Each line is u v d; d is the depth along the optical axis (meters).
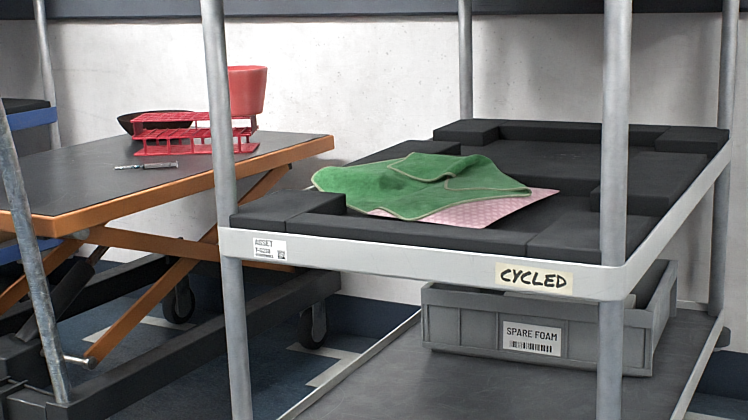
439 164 1.530
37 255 1.517
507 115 2.059
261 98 2.021
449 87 2.109
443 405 1.533
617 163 1.029
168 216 2.584
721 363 1.956
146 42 2.485
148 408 2.014
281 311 2.092
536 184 1.456
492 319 1.684
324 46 2.235
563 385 1.590
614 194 1.038
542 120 2.025
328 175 1.514
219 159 1.261
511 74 2.034
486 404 1.531
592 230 1.143
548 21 1.971
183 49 2.433
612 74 1.009
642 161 1.525
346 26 2.196
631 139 1.808
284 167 2.199
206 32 1.224
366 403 1.550
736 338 1.934
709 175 1.564
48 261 2.048
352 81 2.221
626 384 1.585
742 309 1.916
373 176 1.482
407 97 2.163
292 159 2.076
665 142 1.700
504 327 1.678
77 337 2.430
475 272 1.130
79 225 1.572
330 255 1.215
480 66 2.063
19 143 2.794
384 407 1.534
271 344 2.338
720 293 1.862
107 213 1.623
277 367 2.200
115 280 2.282
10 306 1.973
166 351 1.804
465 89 1.996
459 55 1.989
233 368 1.331
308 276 2.219
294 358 2.248
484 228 1.277
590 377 1.617
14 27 2.698
